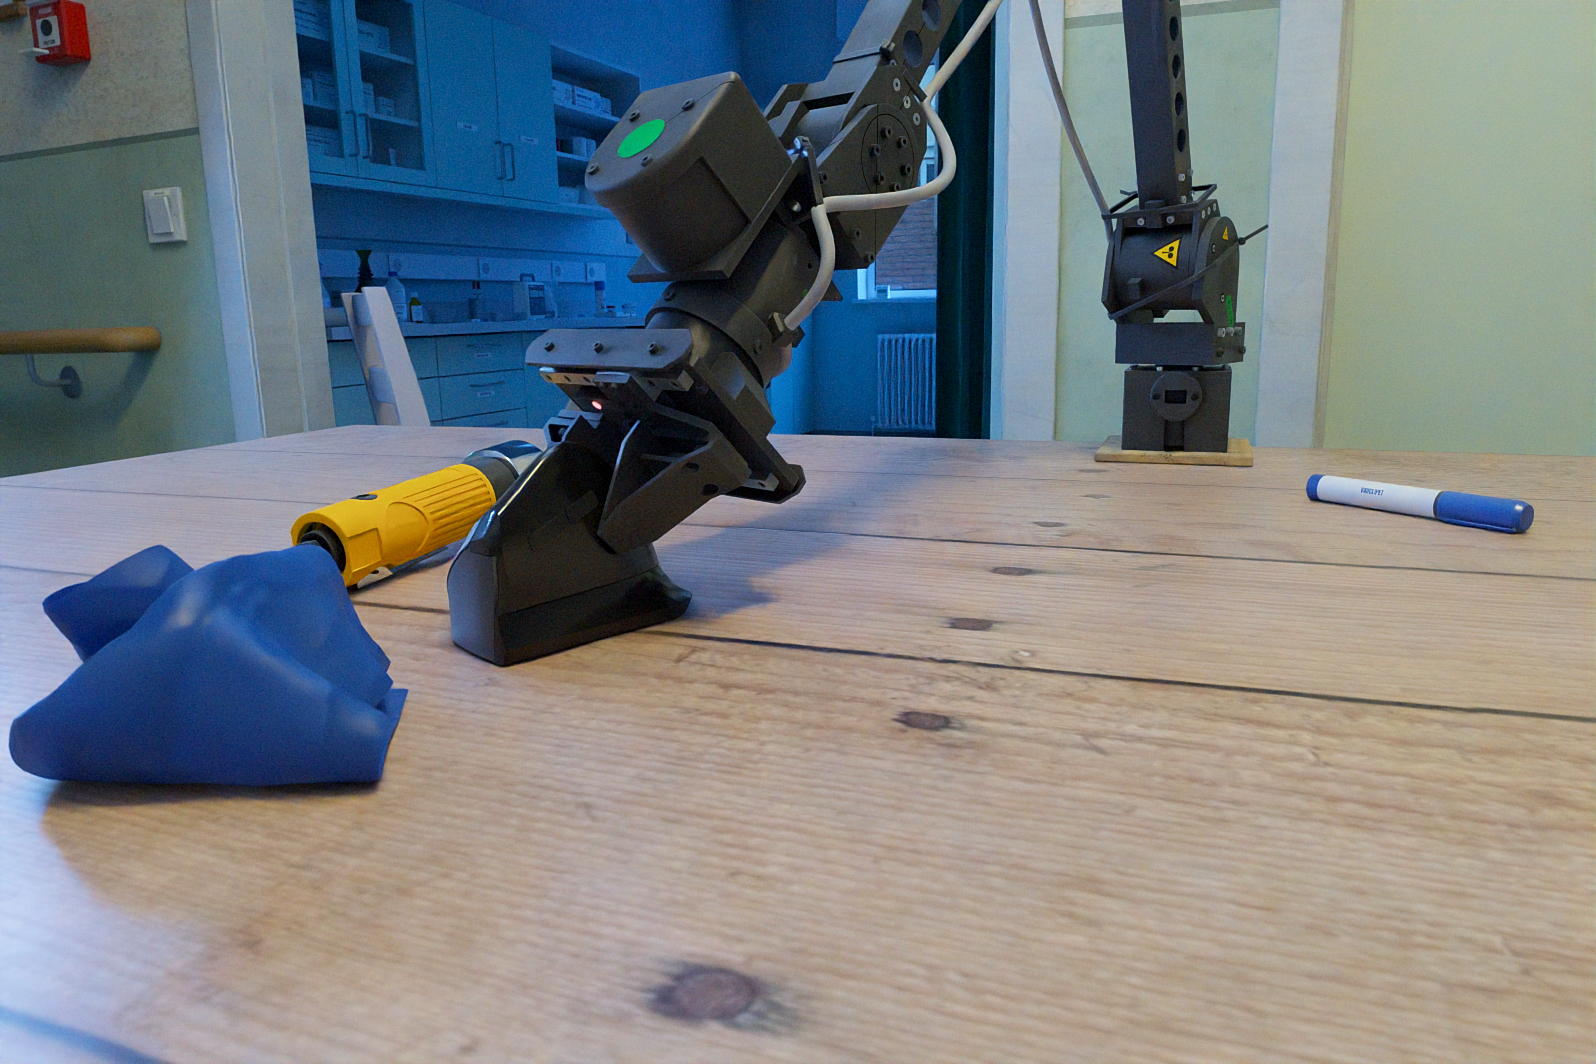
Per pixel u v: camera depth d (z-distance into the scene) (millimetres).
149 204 1721
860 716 344
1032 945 219
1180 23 787
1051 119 1183
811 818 276
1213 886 239
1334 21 1061
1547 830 259
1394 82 1147
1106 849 257
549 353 468
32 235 1872
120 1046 191
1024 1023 194
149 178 1733
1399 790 283
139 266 1783
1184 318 1179
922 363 6904
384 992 207
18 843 268
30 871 254
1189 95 1131
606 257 5669
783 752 318
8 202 1880
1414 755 304
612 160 442
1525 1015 191
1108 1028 192
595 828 273
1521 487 729
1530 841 254
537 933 226
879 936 223
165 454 1076
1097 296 1209
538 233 5110
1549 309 1135
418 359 3686
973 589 495
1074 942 219
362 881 248
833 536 617
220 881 249
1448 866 244
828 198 469
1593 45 1072
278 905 238
